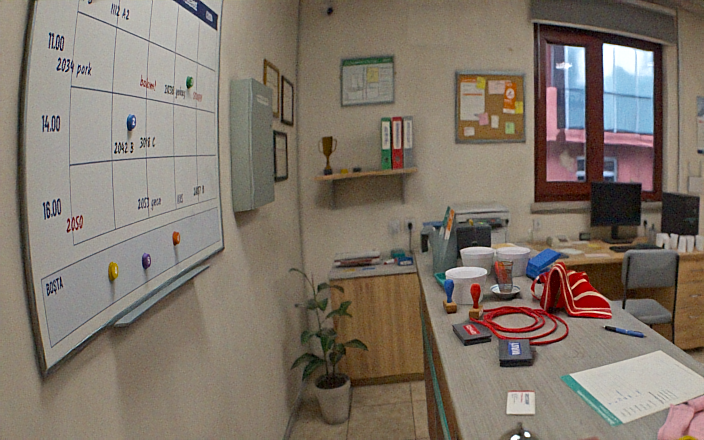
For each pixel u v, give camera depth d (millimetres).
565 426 774
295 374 2867
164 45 957
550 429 766
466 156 3522
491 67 3426
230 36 1564
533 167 3688
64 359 536
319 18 2973
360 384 3206
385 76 3215
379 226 3446
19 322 394
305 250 3315
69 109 526
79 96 558
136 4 742
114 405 744
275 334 2427
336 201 3312
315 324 3449
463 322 1270
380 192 3396
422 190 3483
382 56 3166
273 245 2467
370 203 3391
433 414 1927
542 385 919
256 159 1806
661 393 866
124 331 827
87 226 644
